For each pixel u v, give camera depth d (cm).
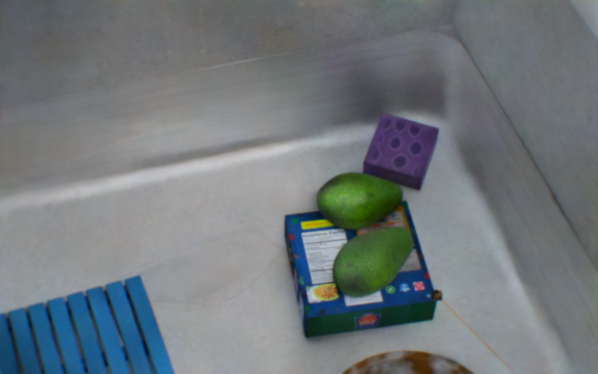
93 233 108.5
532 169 98.5
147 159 112.6
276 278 105.3
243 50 105.0
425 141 113.8
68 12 94.8
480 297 104.2
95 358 96.9
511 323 102.2
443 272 106.2
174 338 100.3
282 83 110.1
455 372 92.9
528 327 101.9
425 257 107.4
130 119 107.4
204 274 105.4
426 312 101.0
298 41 106.3
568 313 97.0
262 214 110.8
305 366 98.6
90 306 101.8
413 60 113.3
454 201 112.5
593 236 89.0
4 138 104.0
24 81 99.3
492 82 103.5
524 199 101.8
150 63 102.5
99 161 110.6
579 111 86.9
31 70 98.5
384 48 110.7
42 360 96.5
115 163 111.6
